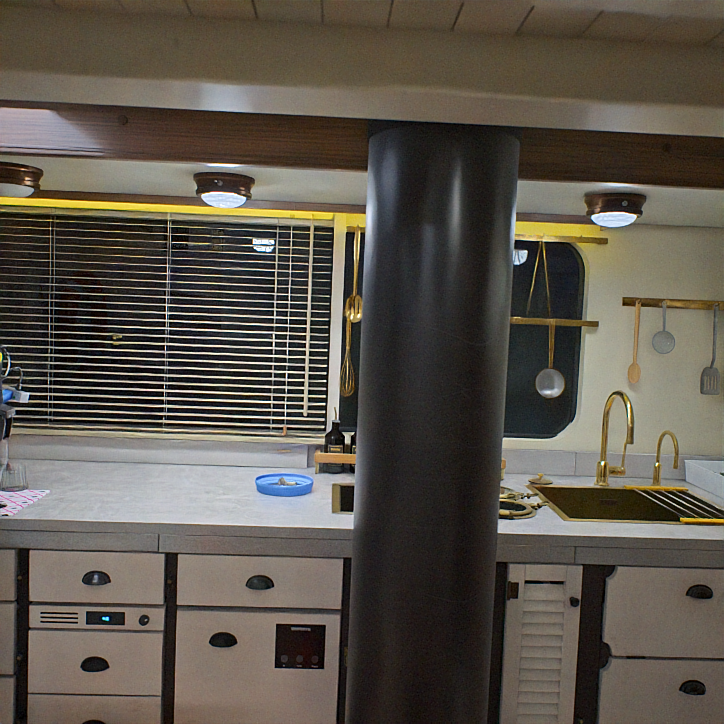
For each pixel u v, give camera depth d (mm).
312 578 1873
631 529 1962
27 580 1865
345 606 1901
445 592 1418
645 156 1693
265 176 1992
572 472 2626
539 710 1918
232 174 1963
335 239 2531
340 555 1869
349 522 1918
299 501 2112
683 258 2616
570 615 1901
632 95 1121
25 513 1877
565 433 2668
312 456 2587
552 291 3106
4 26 1080
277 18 1082
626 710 1929
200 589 1864
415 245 1376
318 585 1875
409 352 1392
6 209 2516
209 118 1650
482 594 1465
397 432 1411
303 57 1099
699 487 2525
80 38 1085
